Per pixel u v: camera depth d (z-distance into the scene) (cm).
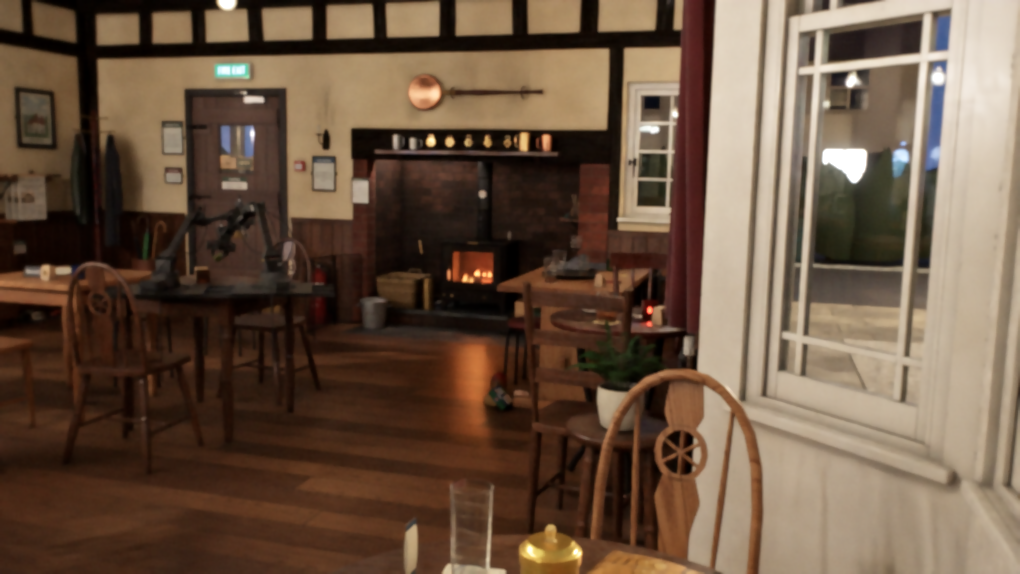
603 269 572.2
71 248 829.1
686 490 191.3
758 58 222.7
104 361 390.0
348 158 767.0
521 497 367.7
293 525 333.7
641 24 681.7
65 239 821.2
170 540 317.9
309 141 775.9
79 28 821.0
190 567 296.8
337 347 670.0
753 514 183.6
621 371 263.4
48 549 308.3
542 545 111.5
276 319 523.5
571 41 697.4
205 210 815.1
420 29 734.1
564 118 707.8
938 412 186.9
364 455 417.4
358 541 320.5
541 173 795.3
